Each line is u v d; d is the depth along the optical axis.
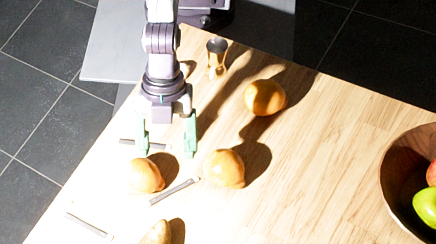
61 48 2.348
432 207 0.798
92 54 1.402
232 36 1.313
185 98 0.816
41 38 2.407
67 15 2.431
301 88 1.022
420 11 1.973
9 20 2.514
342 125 0.966
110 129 1.091
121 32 1.411
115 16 1.443
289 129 0.989
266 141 0.990
